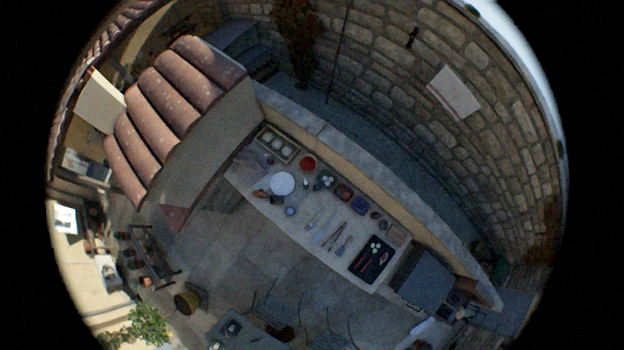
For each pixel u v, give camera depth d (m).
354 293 1.941
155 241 2.054
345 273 1.214
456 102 0.922
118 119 0.551
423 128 1.754
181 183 1.023
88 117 0.280
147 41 1.387
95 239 1.457
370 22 1.036
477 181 1.499
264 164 1.409
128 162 0.626
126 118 0.591
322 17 1.270
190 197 1.212
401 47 1.092
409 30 0.856
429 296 0.995
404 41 1.001
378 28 1.054
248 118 1.263
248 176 1.388
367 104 2.202
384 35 1.097
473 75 0.710
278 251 2.082
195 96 0.722
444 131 1.506
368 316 1.837
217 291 1.924
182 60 0.690
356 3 0.897
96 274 0.925
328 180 1.363
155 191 0.808
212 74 0.752
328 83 2.335
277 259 2.058
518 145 0.625
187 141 0.863
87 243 1.007
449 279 1.016
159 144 0.664
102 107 0.371
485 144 1.078
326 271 2.020
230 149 1.334
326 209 1.329
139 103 0.606
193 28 2.145
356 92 2.129
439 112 1.379
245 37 1.903
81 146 1.024
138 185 0.636
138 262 1.301
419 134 1.889
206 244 2.083
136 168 0.627
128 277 1.803
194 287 1.847
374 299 1.906
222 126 1.069
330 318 1.851
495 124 0.817
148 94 0.635
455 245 0.889
